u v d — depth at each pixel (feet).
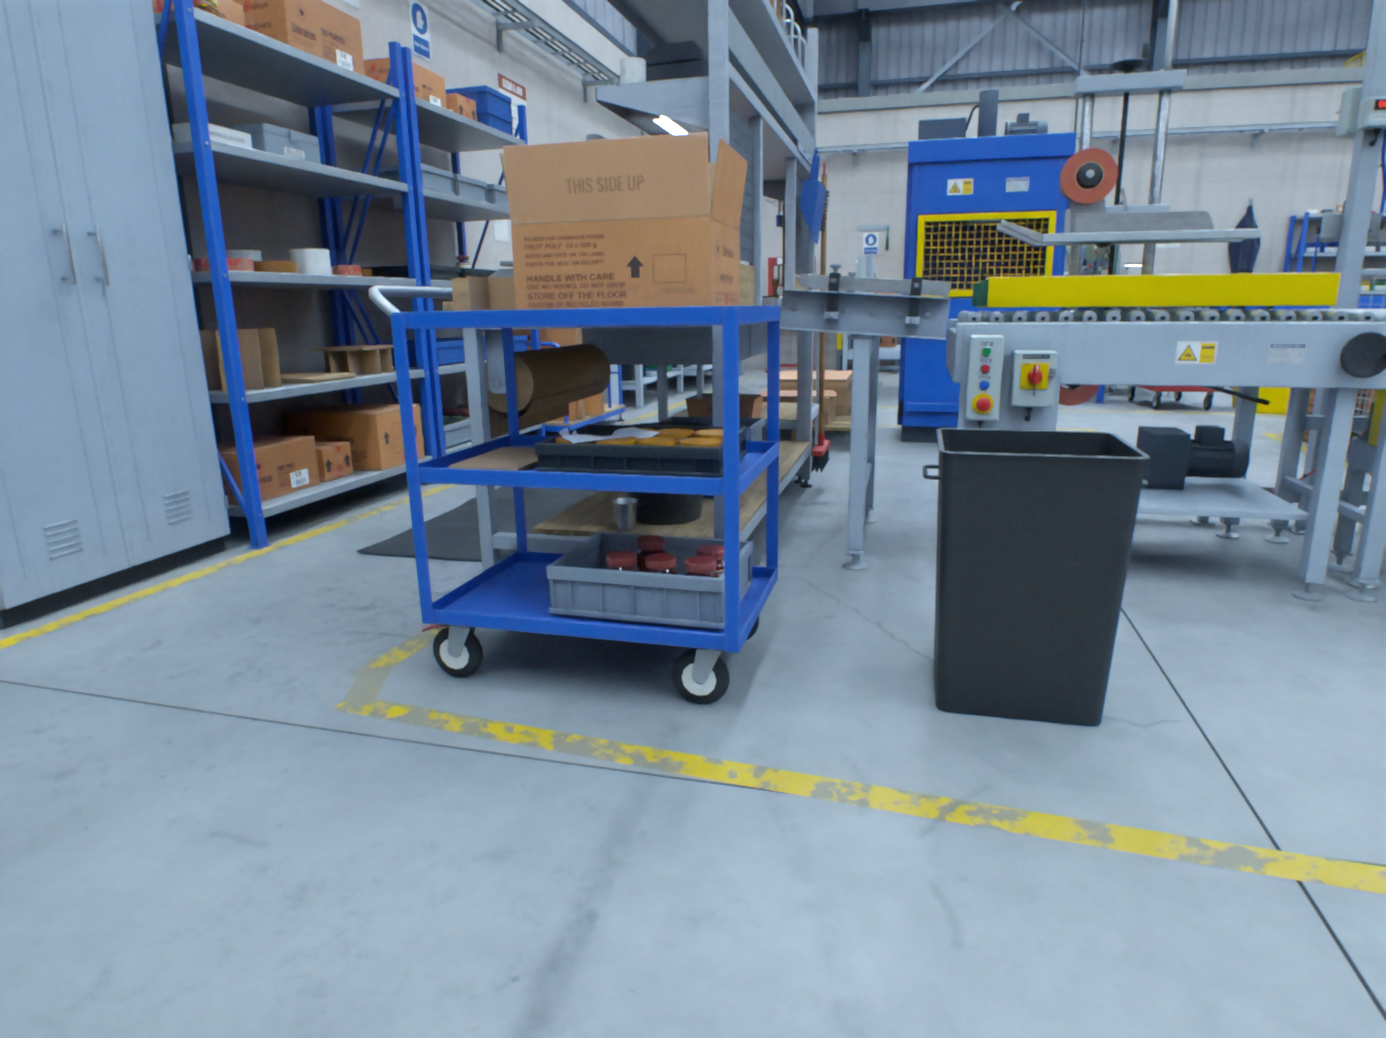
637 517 7.789
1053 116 31.303
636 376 22.589
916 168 15.304
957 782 4.721
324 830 4.359
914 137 32.737
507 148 5.156
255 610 7.660
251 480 9.524
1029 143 14.664
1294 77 28.903
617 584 5.760
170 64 9.905
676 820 4.416
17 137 7.018
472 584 6.580
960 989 3.273
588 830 4.341
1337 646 6.452
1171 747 5.036
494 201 14.919
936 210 15.394
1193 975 3.303
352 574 8.689
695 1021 3.149
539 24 17.788
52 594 7.662
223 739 5.313
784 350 36.144
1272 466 13.623
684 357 9.593
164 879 3.973
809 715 5.536
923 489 12.286
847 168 33.663
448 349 13.714
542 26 17.930
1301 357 6.951
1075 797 4.548
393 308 5.481
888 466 14.088
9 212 6.997
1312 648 6.426
